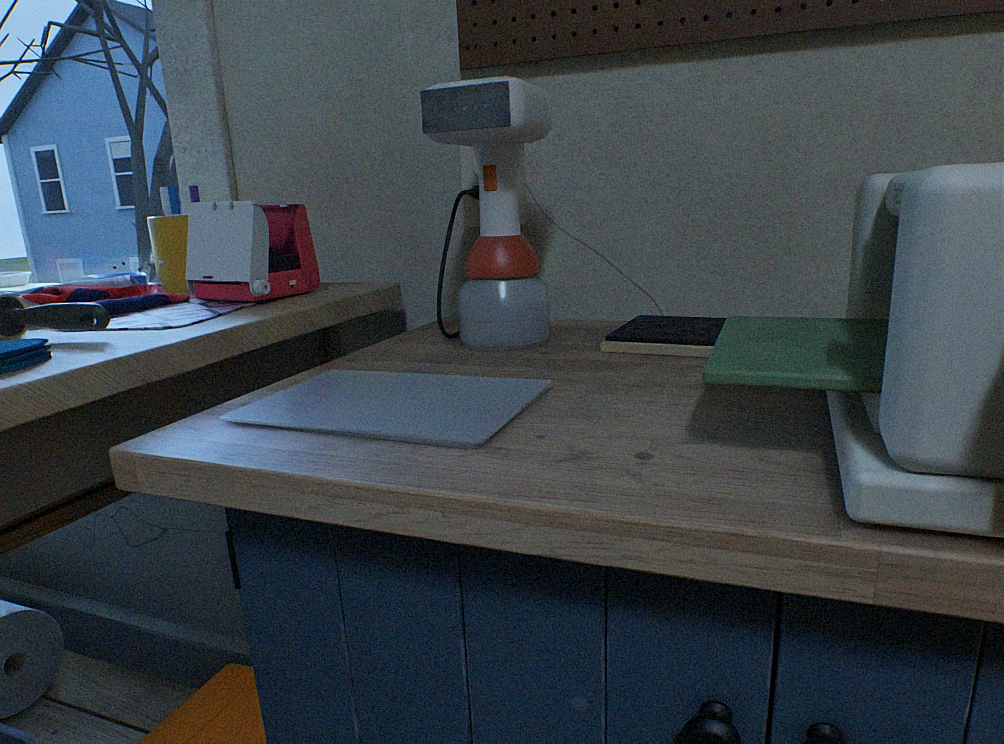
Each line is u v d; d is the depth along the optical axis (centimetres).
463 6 86.2
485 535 38.8
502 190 72.6
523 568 44.5
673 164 84.4
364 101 97.0
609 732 45.6
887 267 50.0
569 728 46.7
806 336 45.9
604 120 85.9
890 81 73.8
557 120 88.0
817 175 78.9
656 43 79.4
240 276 79.4
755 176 81.4
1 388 47.0
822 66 75.8
